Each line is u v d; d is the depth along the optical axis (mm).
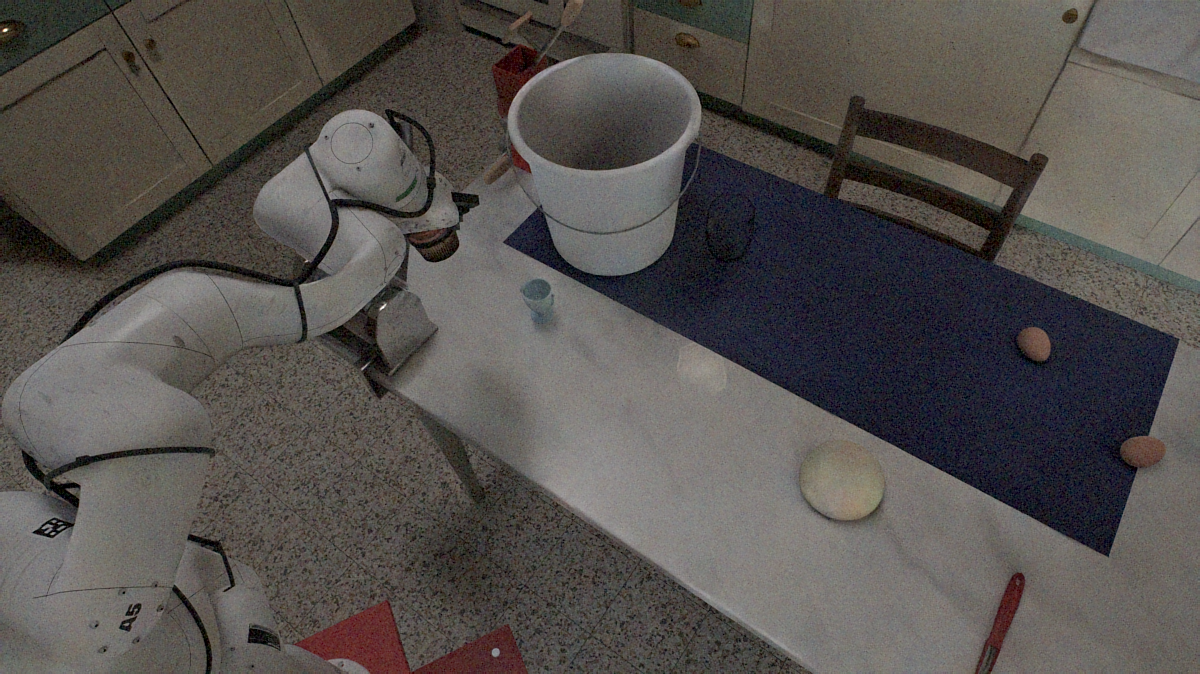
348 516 1898
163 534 495
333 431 2047
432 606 1750
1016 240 2284
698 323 1209
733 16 2318
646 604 1721
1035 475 1020
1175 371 1101
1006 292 1204
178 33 2285
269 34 2541
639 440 1094
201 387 2163
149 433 473
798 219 1328
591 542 1816
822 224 1317
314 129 2833
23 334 2329
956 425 1072
